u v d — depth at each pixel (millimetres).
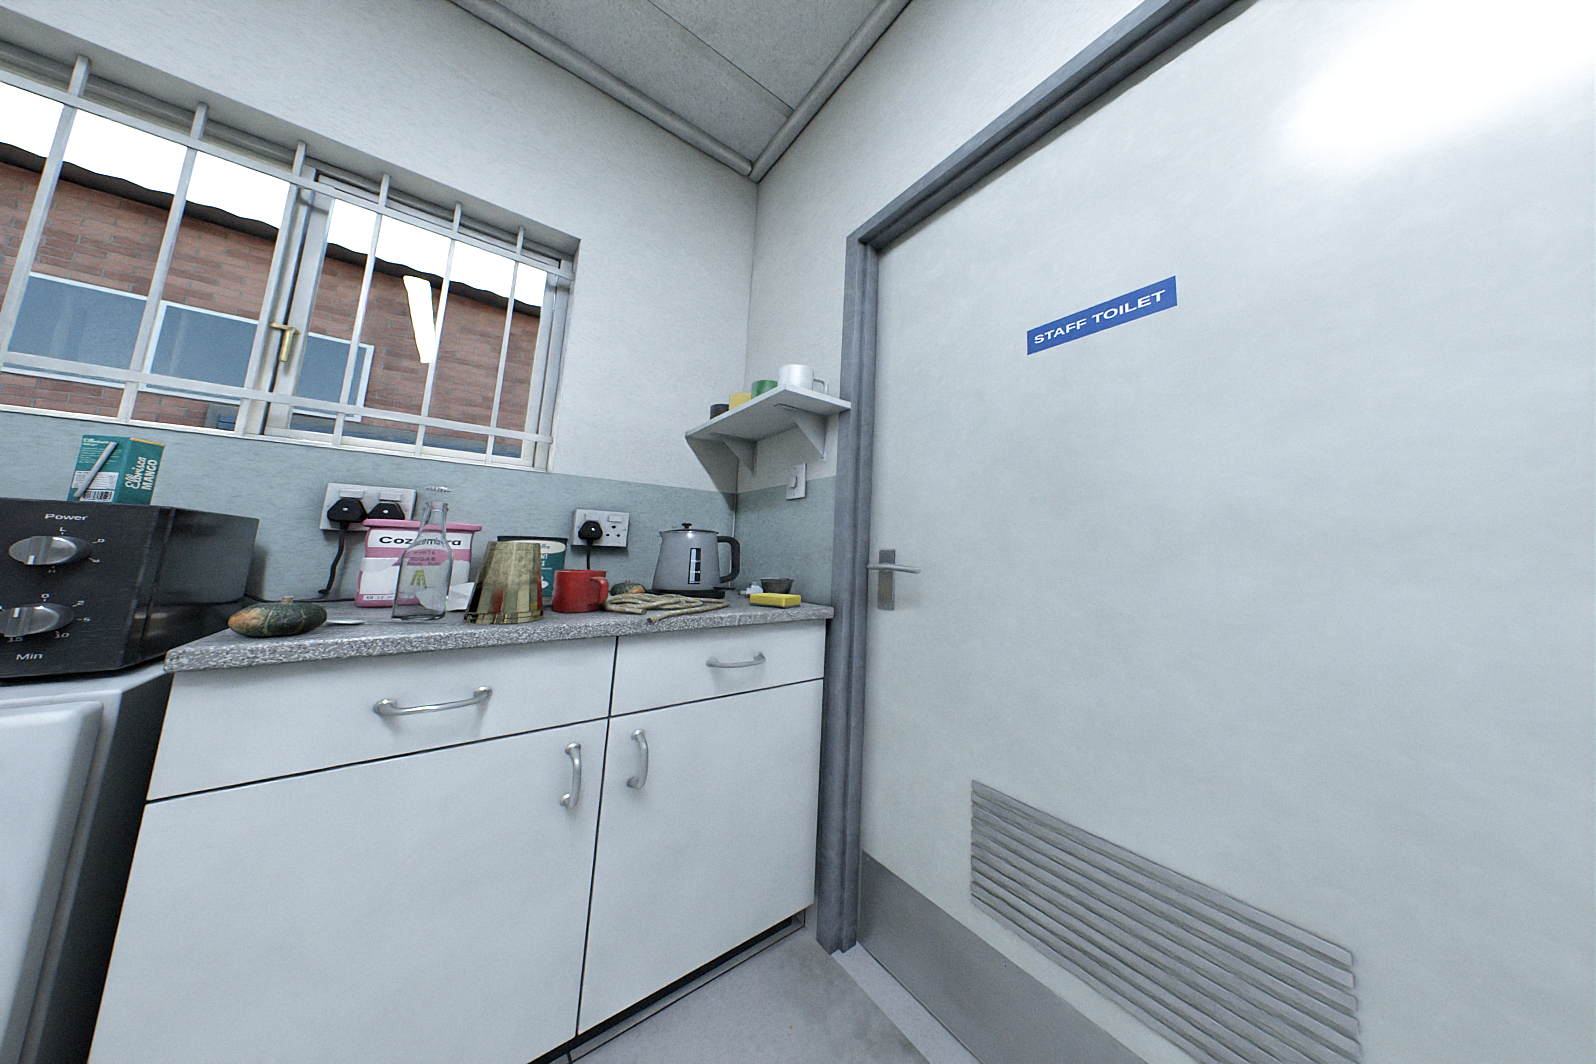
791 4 1054
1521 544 387
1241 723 508
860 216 1075
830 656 966
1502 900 375
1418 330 444
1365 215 480
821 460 1070
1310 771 464
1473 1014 379
